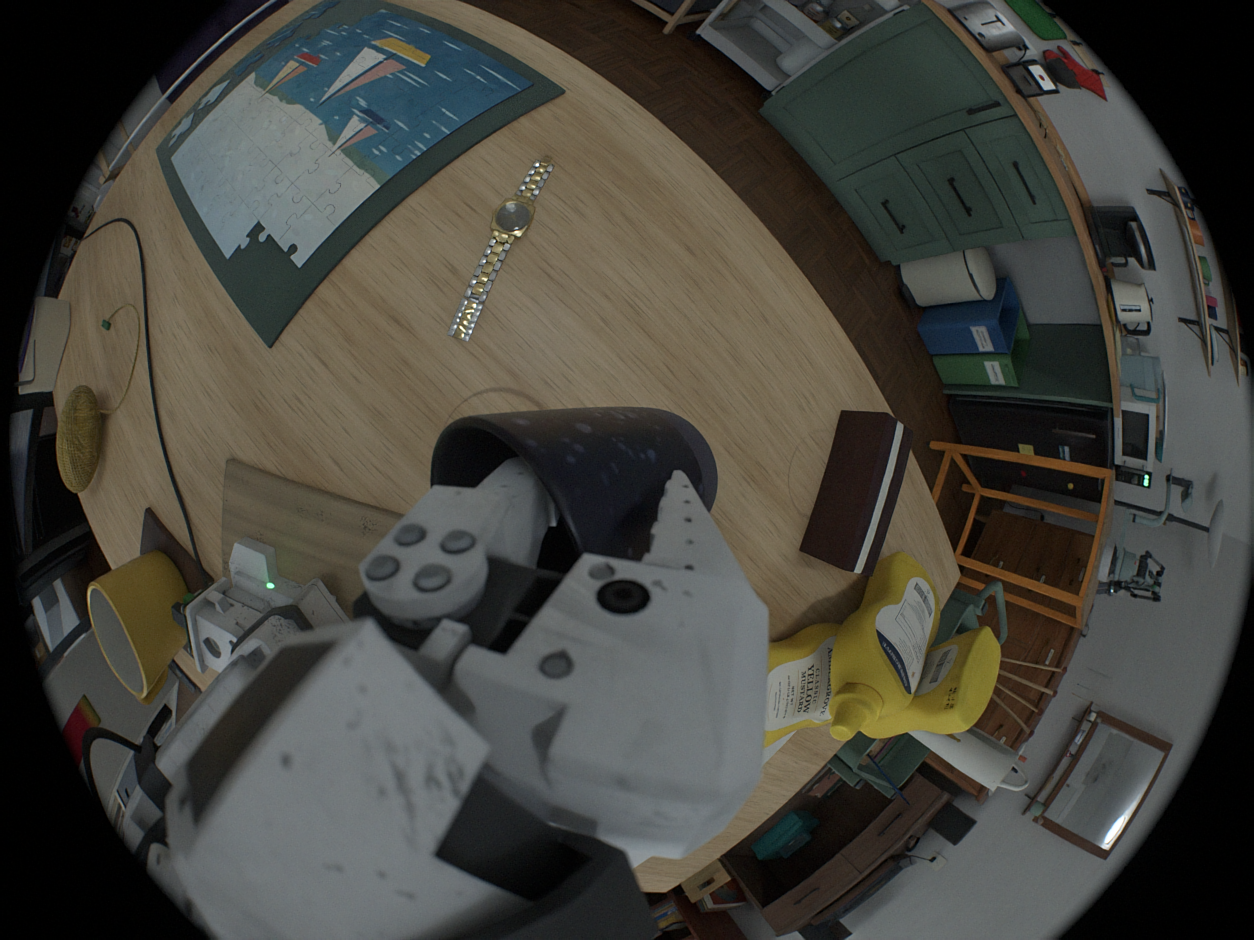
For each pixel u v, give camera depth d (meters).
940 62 0.366
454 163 0.202
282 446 0.197
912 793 1.023
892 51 0.443
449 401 0.230
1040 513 1.595
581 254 0.241
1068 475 0.999
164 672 0.129
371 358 0.210
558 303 0.242
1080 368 0.820
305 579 0.203
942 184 0.735
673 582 0.067
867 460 0.283
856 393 0.326
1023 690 0.901
